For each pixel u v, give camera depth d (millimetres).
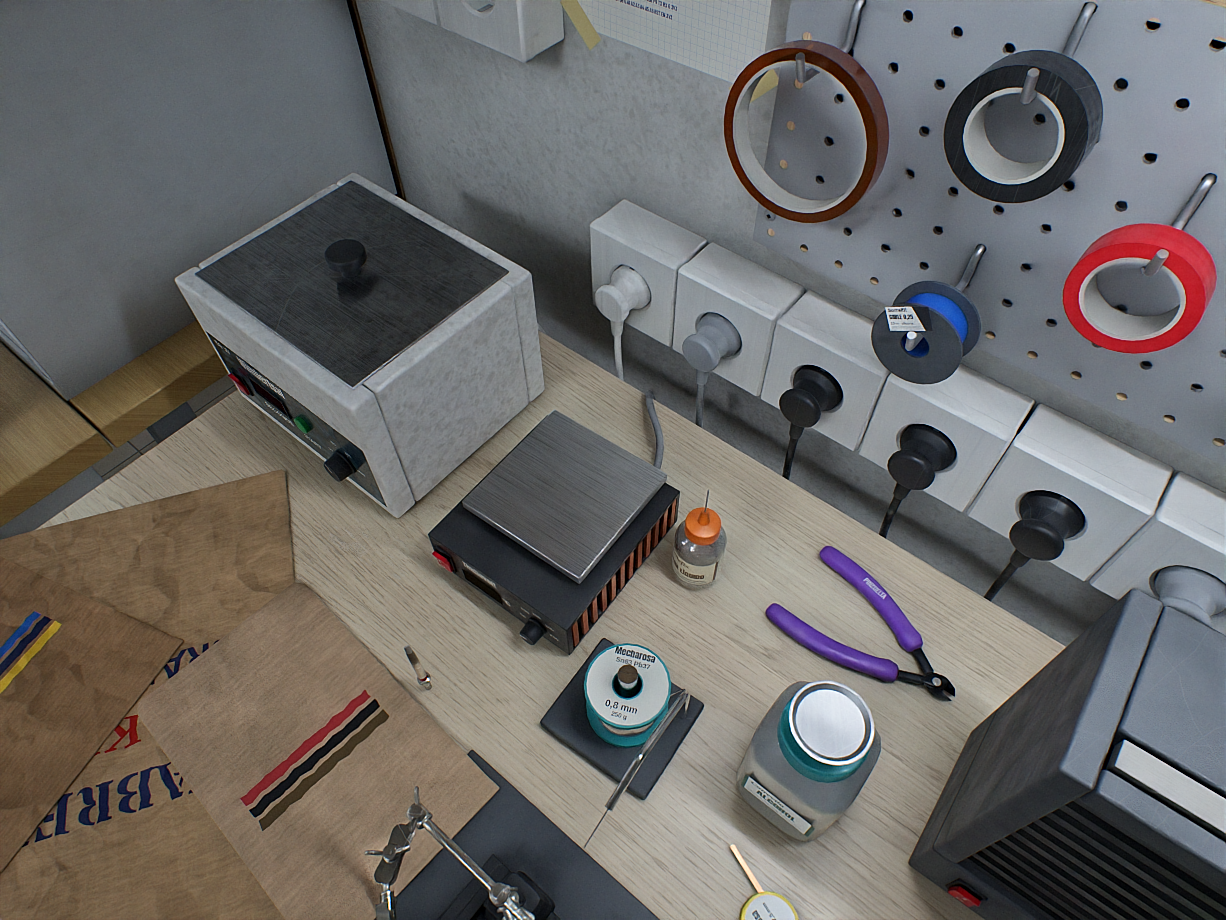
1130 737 304
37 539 587
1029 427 492
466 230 814
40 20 522
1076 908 370
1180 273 340
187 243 682
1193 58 325
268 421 655
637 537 536
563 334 822
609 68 556
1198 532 446
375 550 582
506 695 517
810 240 511
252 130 676
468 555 529
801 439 681
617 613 551
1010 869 384
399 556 579
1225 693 312
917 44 391
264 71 658
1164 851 289
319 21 673
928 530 651
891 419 538
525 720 508
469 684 522
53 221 590
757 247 574
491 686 521
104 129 585
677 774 487
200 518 597
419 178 808
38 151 559
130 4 558
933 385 513
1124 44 337
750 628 544
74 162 581
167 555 579
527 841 463
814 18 416
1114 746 308
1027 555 499
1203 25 316
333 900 444
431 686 518
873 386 529
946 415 505
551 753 495
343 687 519
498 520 526
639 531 539
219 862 458
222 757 492
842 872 455
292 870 454
